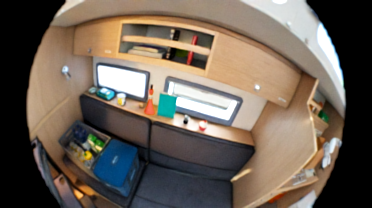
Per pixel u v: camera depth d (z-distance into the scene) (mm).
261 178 653
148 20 519
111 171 634
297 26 183
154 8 372
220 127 1040
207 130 974
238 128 1082
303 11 127
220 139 904
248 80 599
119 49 630
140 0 300
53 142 569
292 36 228
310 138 354
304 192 674
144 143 983
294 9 145
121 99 941
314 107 697
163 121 929
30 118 270
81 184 860
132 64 951
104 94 962
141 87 1028
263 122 897
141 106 993
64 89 683
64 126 742
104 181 572
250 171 832
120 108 926
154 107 1069
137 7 362
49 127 524
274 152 636
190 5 315
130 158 770
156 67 938
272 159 628
